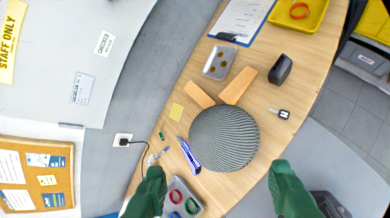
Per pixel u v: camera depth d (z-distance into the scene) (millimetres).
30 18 92
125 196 773
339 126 644
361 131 512
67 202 445
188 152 453
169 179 503
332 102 703
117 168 611
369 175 146
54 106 184
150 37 400
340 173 208
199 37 529
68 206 458
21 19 81
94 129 428
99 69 219
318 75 230
